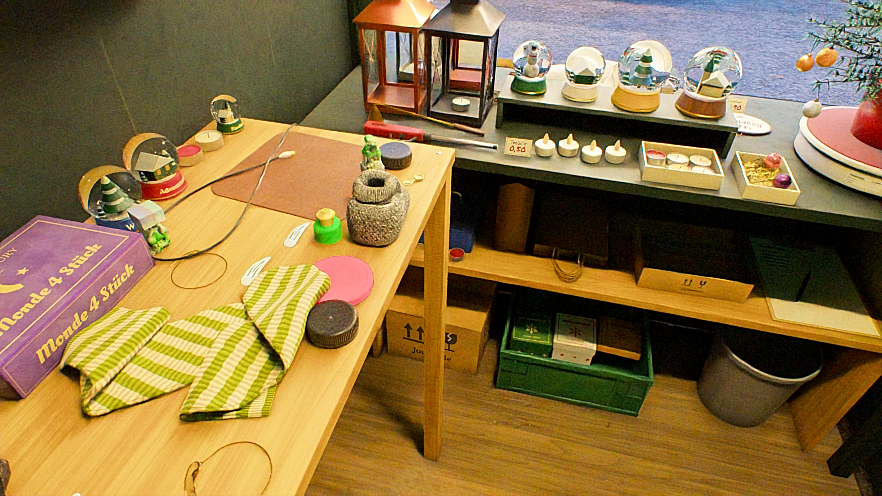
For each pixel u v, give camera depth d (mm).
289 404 462
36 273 514
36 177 583
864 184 937
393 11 1021
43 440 431
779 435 1434
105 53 642
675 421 1459
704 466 1362
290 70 1077
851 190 964
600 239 1328
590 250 1295
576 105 1050
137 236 561
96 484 405
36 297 490
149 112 727
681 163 985
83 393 447
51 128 590
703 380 1487
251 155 776
